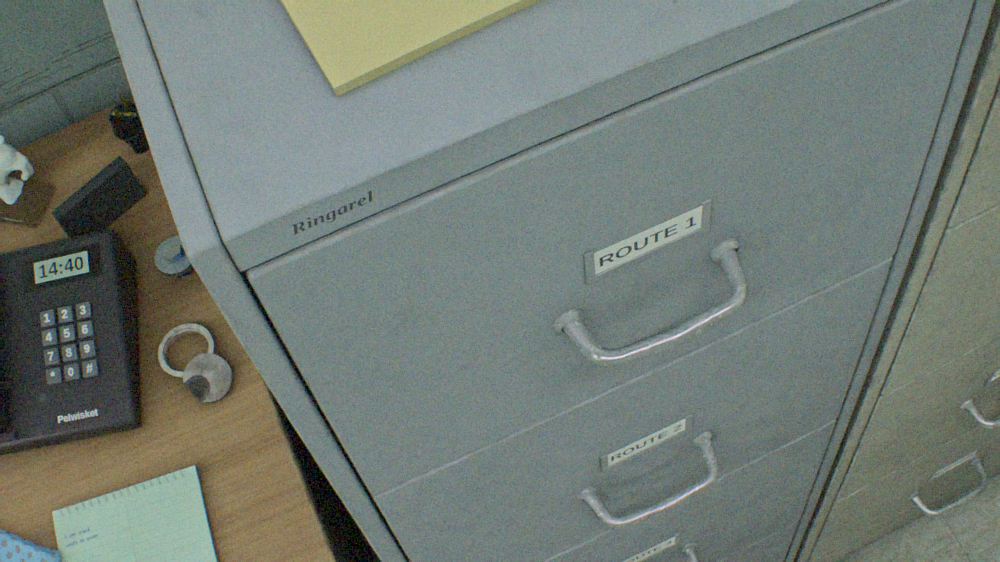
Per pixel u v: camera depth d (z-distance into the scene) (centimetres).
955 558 174.6
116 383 116.1
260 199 55.9
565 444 91.6
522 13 59.8
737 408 101.5
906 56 66.9
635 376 86.9
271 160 57.0
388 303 65.1
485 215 62.2
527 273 68.7
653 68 58.2
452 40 59.3
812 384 105.1
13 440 115.0
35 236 129.8
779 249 80.1
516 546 106.2
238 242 55.6
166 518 111.0
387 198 57.7
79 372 116.4
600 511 100.9
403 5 60.1
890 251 88.7
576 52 58.2
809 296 89.3
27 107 132.6
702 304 81.9
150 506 111.8
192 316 122.5
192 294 123.8
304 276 59.8
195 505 111.4
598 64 57.7
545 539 108.0
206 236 55.2
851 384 110.6
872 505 155.6
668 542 125.7
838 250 84.4
